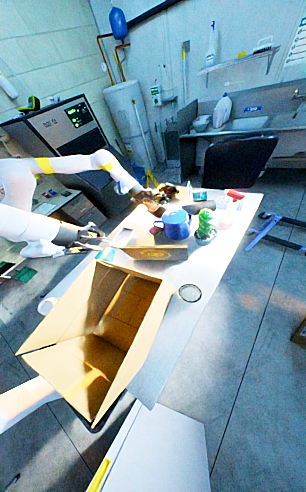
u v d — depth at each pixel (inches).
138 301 25.35
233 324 46.49
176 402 38.89
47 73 58.52
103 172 68.97
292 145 55.72
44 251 9.95
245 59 54.67
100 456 36.18
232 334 45.01
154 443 28.32
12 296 73.86
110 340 22.43
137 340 12.50
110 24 57.44
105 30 63.81
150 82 73.54
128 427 30.59
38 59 55.10
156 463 25.01
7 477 37.46
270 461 30.71
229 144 42.74
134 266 30.17
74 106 53.32
